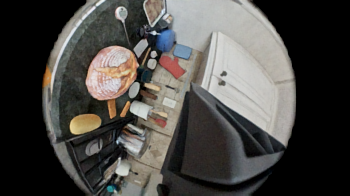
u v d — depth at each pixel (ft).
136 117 2.059
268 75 0.998
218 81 1.079
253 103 1.015
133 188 1.827
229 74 1.078
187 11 0.925
